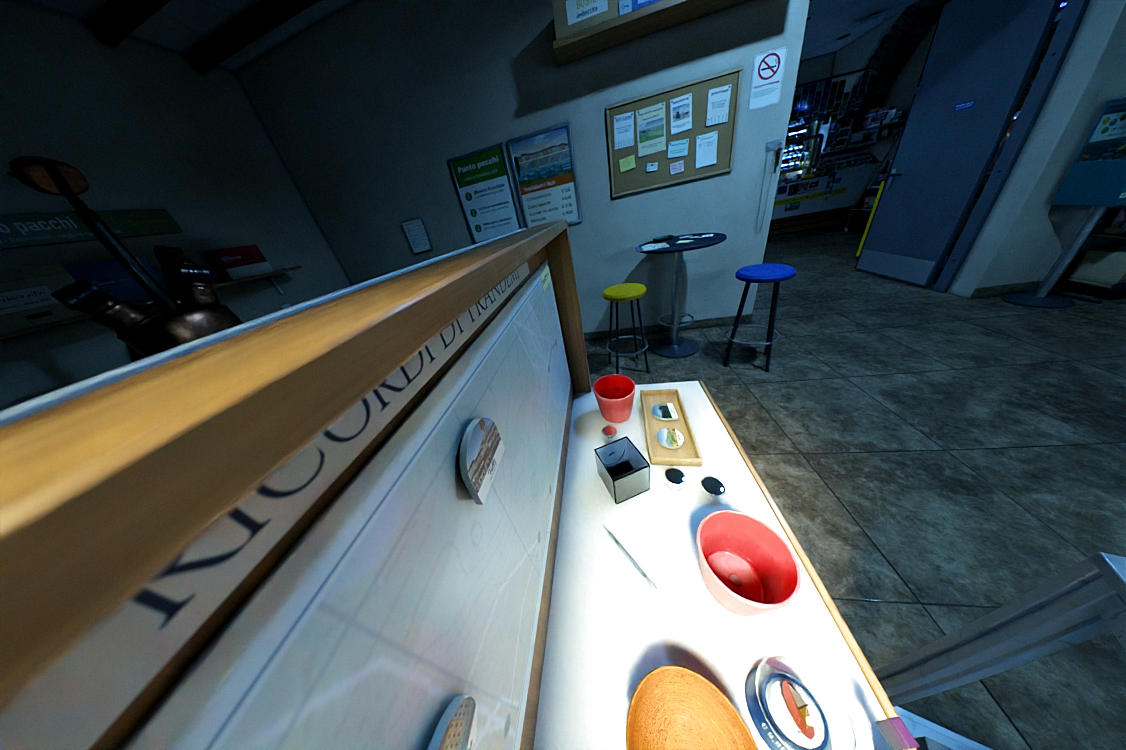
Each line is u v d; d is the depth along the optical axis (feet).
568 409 2.234
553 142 6.863
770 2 5.063
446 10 5.882
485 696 0.617
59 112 4.504
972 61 6.337
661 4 4.817
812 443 4.469
